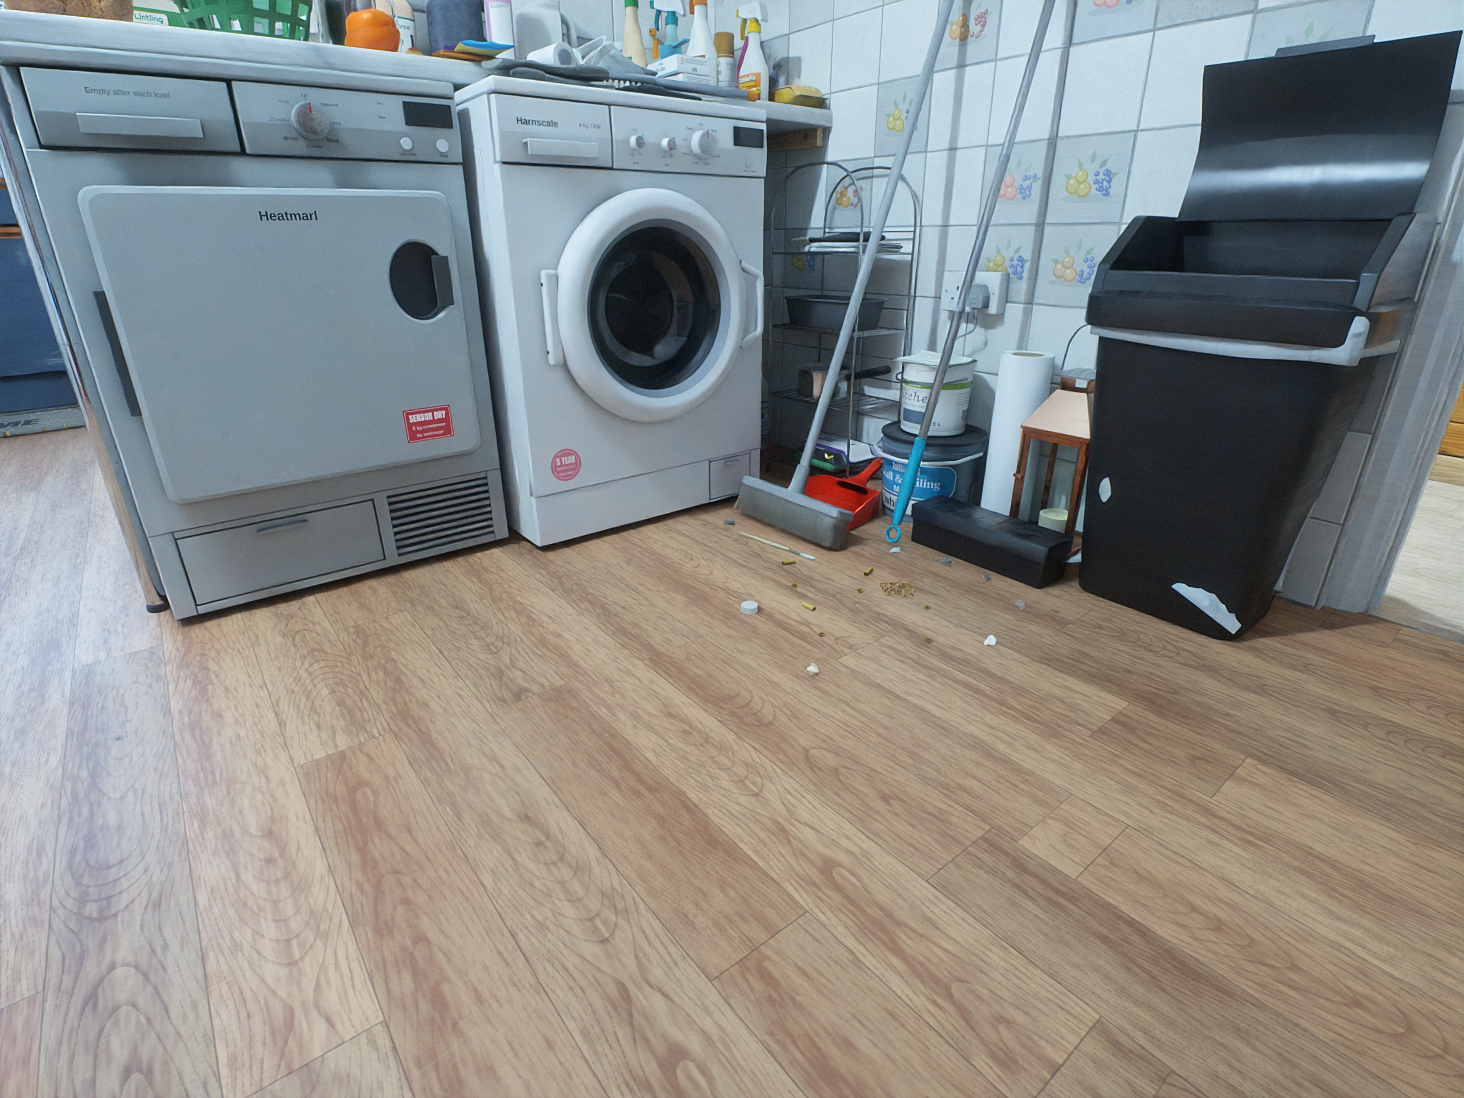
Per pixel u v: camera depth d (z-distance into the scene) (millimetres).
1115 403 1169
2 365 2766
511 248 1262
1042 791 843
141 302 1019
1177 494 1136
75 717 980
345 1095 540
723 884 725
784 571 1412
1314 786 843
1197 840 770
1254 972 627
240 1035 581
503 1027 590
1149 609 1229
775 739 937
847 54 1714
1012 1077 551
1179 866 738
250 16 1126
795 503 1554
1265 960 637
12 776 868
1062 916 685
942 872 736
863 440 1983
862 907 698
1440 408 1108
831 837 781
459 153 1244
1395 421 1128
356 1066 560
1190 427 1091
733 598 1307
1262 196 1112
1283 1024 583
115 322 1011
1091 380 1334
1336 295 902
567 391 1412
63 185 955
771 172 2002
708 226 1438
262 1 1269
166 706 1005
